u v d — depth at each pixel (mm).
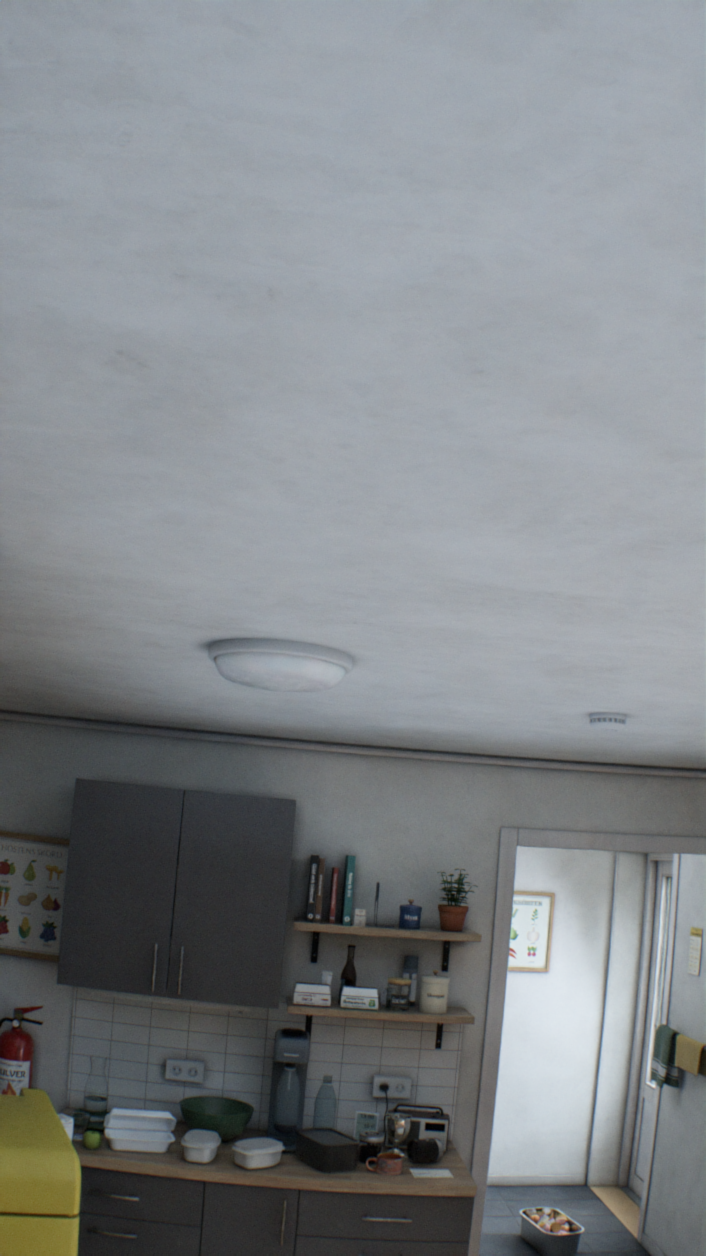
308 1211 3144
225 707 3296
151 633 2206
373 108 571
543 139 583
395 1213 3154
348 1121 3749
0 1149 1952
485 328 827
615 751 3669
